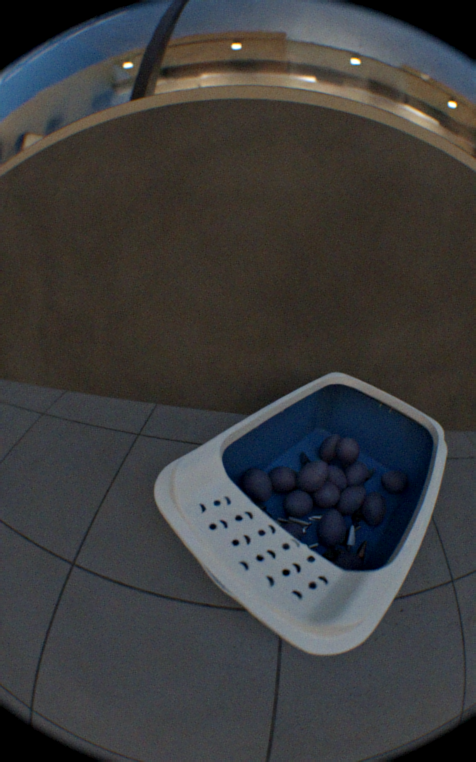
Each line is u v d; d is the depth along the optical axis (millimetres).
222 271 556
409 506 407
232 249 525
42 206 439
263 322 617
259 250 522
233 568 246
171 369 713
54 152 339
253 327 626
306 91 268
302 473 475
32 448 543
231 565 249
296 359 663
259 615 199
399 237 456
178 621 280
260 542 278
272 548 271
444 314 536
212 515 306
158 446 632
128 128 338
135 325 646
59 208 452
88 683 123
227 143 378
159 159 401
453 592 271
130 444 625
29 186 389
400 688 122
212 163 410
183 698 150
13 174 344
